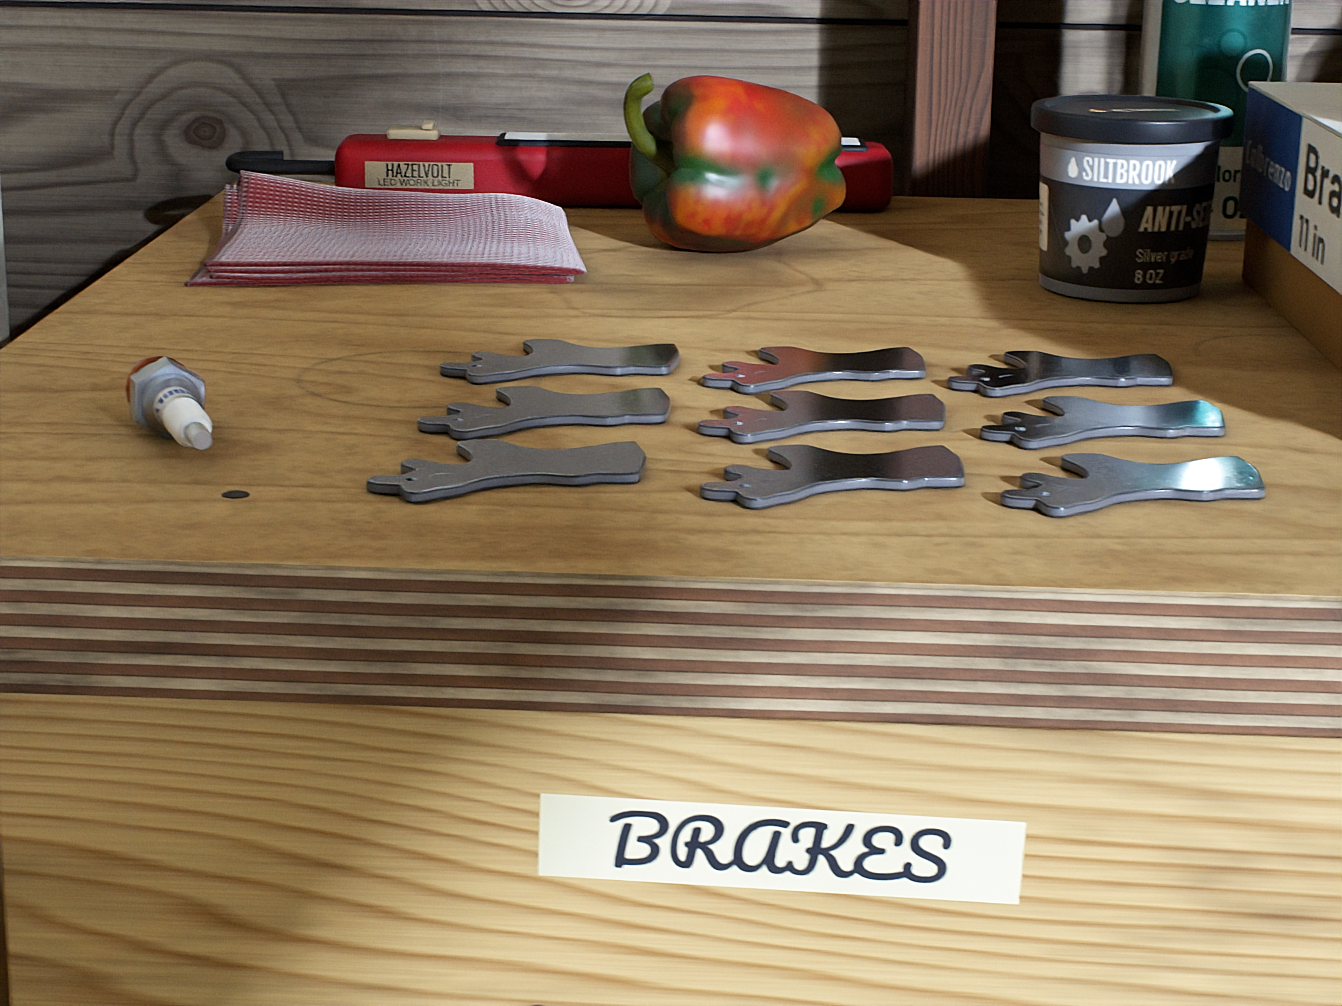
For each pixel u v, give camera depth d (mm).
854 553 633
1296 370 841
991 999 664
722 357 846
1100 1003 663
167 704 652
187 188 1300
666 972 667
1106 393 805
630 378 814
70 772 659
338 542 635
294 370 817
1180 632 610
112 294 930
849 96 1269
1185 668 612
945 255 1035
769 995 667
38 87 1289
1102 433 748
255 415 759
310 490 680
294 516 656
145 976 675
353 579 617
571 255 993
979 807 648
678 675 620
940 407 768
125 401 773
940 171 1189
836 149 1022
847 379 815
